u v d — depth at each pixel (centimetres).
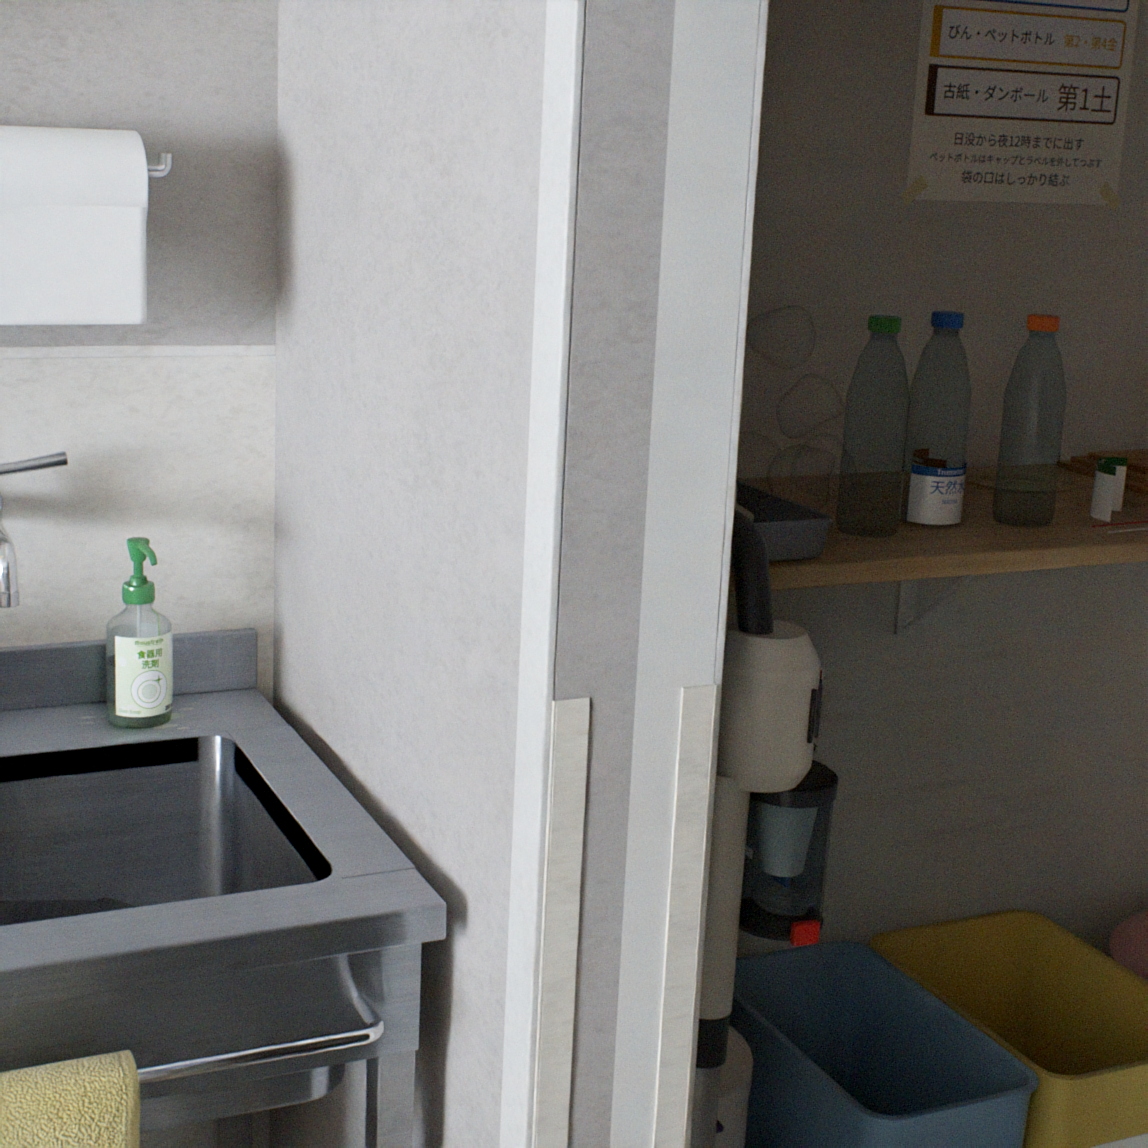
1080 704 233.1
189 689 180.4
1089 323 219.3
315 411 166.8
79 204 153.9
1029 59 206.6
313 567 170.2
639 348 117.8
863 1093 221.9
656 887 128.3
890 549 172.9
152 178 168.8
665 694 124.9
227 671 181.6
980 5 202.2
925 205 205.4
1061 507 195.9
